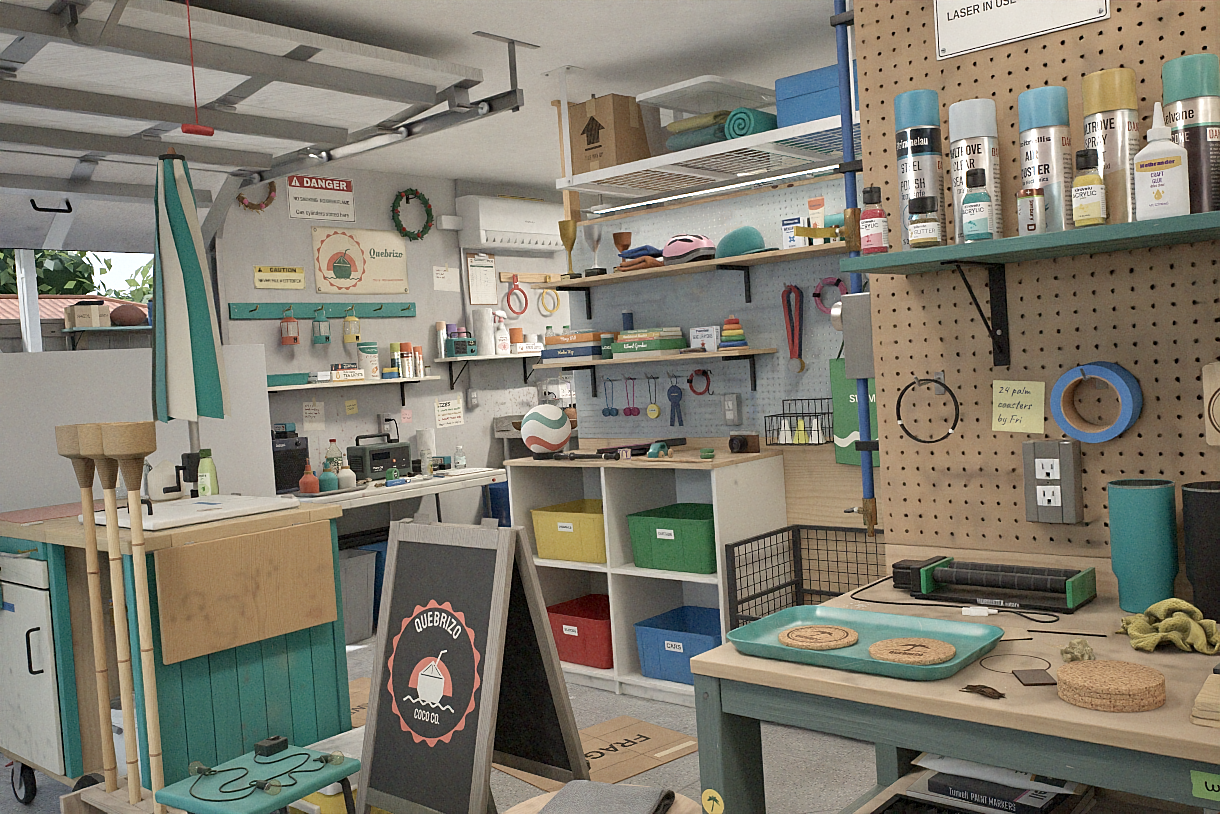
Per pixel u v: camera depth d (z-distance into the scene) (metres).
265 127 3.888
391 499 5.236
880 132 1.704
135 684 2.654
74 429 2.410
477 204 6.317
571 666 4.295
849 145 1.755
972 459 1.643
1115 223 1.349
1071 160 1.432
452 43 3.788
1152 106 1.444
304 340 5.638
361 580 5.219
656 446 4.000
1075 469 1.517
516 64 4.102
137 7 2.875
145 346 7.842
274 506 2.980
